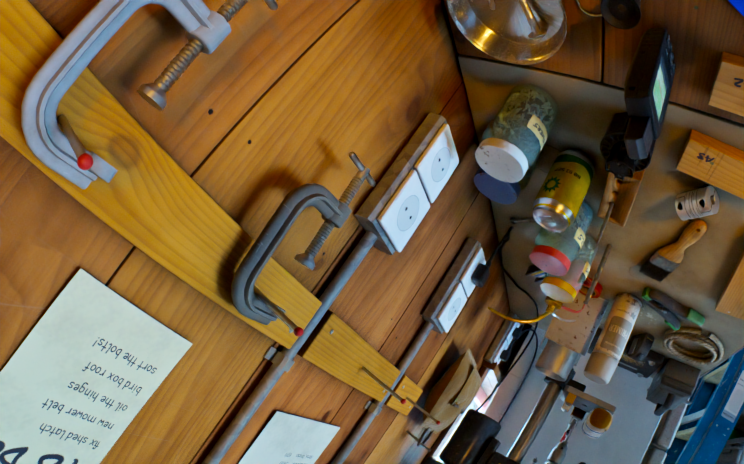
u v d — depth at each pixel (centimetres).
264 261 37.6
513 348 175.6
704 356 82.8
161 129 31.6
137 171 29.0
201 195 34.3
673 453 149.7
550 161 68.4
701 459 114.5
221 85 34.5
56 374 29.1
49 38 20.8
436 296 82.7
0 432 25.9
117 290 32.6
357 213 54.5
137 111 29.4
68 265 28.4
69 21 22.9
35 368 27.4
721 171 44.0
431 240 75.5
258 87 37.6
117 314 32.8
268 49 36.9
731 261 56.6
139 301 34.7
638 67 35.0
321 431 67.2
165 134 32.0
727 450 258.4
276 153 42.0
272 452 58.1
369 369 68.8
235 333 45.4
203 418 45.2
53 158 21.3
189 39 27.0
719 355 76.7
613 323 83.8
